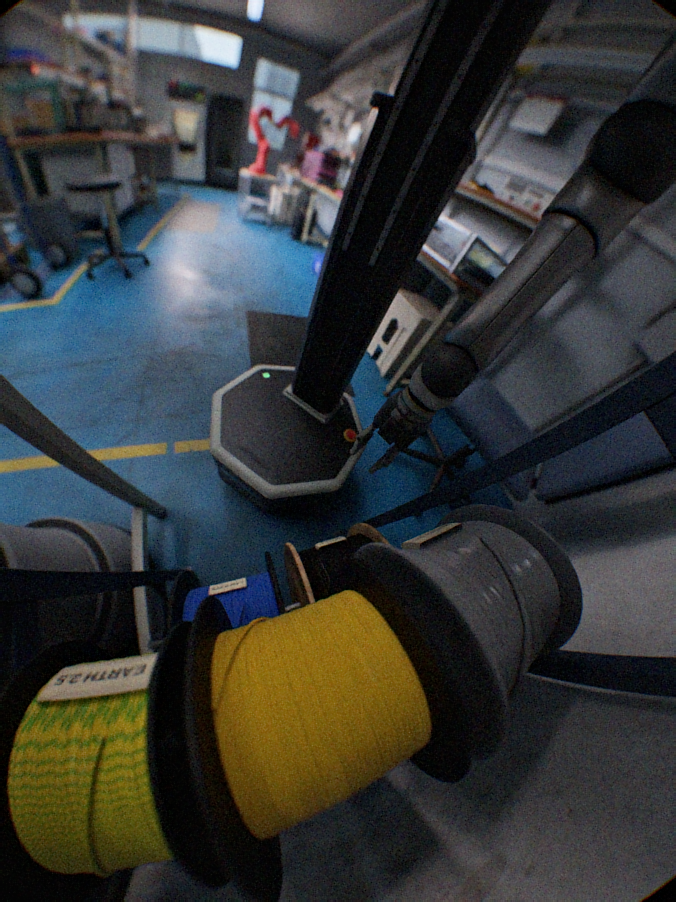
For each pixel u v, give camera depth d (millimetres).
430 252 732
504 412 779
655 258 420
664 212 324
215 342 1027
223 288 1290
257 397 640
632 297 545
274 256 1833
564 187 117
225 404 590
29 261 809
